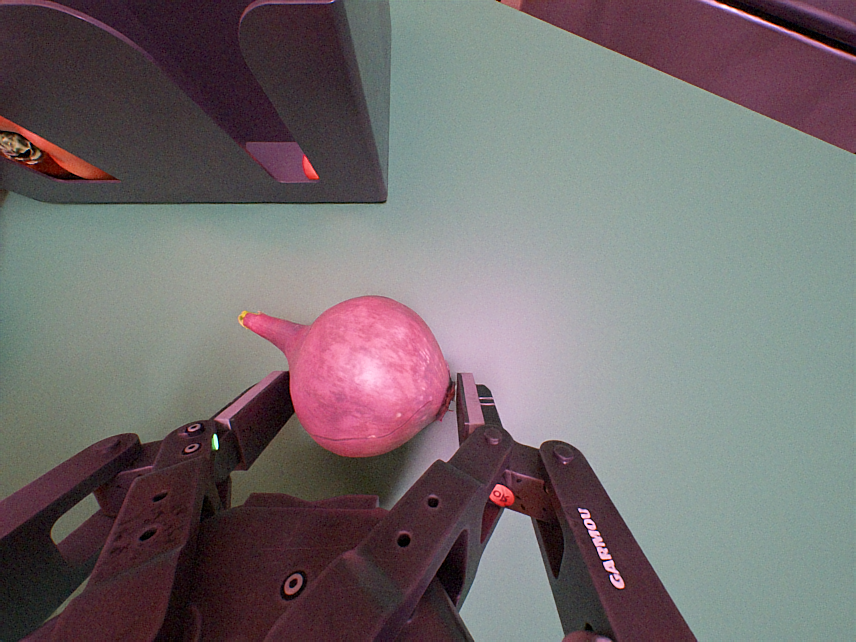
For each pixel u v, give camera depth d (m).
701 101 0.187
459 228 0.176
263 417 0.105
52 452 0.159
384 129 0.157
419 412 0.106
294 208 0.178
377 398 0.094
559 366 0.164
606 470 0.157
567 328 0.167
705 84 0.298
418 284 0.171
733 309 0.168
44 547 0.059
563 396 0.162
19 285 0.172
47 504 0.060
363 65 0.100
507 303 0.170
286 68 0.090
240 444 0.092
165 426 0.161
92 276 0.173
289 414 0.123
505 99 0.188
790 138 0.183
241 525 0.057
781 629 0.146
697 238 0.175
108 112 0.107
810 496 0.154
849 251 0.173
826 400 0.161
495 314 0.169
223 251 0.175
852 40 0.229
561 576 0.059
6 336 0.168
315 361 0.097
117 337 0.168
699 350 0.165
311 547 0.053
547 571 0.067
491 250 0.174
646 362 0.164
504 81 0.190
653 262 0.173
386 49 0.164
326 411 0.096
